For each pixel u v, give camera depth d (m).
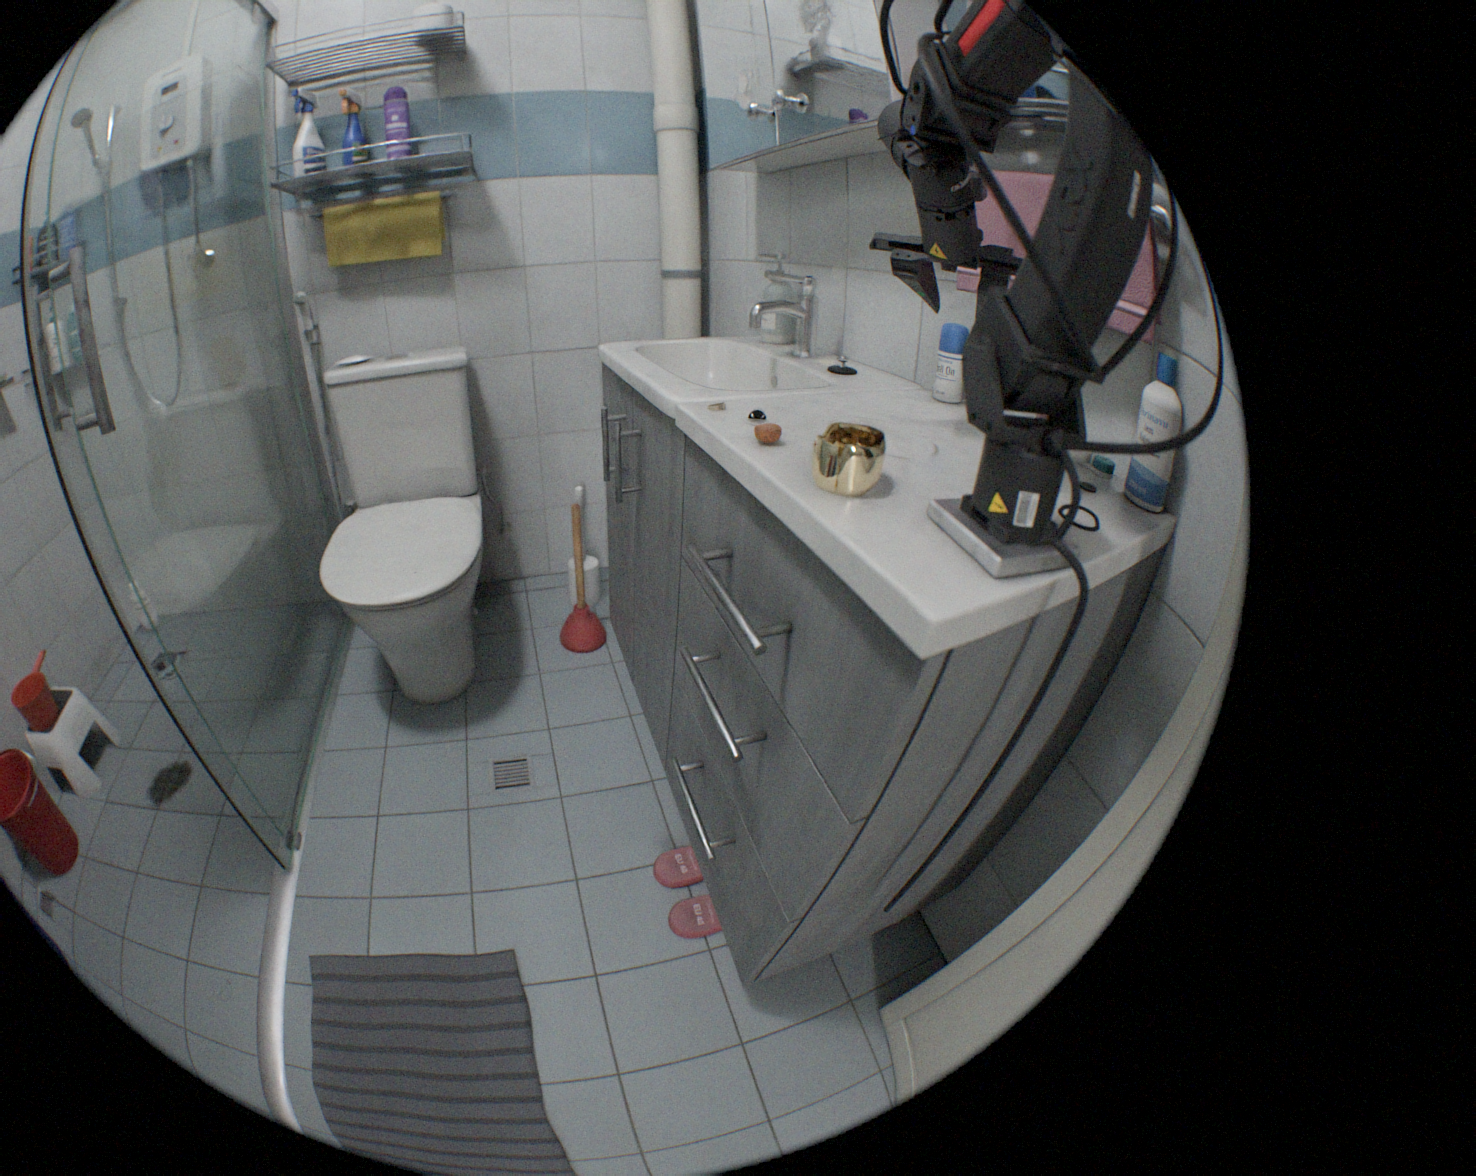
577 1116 0.436
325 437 1.516
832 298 0.885
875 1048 0.445
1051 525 0.265
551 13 1.087
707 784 0.682
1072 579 0.260
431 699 1.297
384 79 1.109
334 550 1.154
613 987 0.670
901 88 0.294
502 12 1.068
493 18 1.074
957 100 0.235
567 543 1.802
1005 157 0.422
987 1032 0.213
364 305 1.377
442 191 1.279
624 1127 0.406
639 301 1.496
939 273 0.612
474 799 1.049
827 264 0.876
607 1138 0.383
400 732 1.225
